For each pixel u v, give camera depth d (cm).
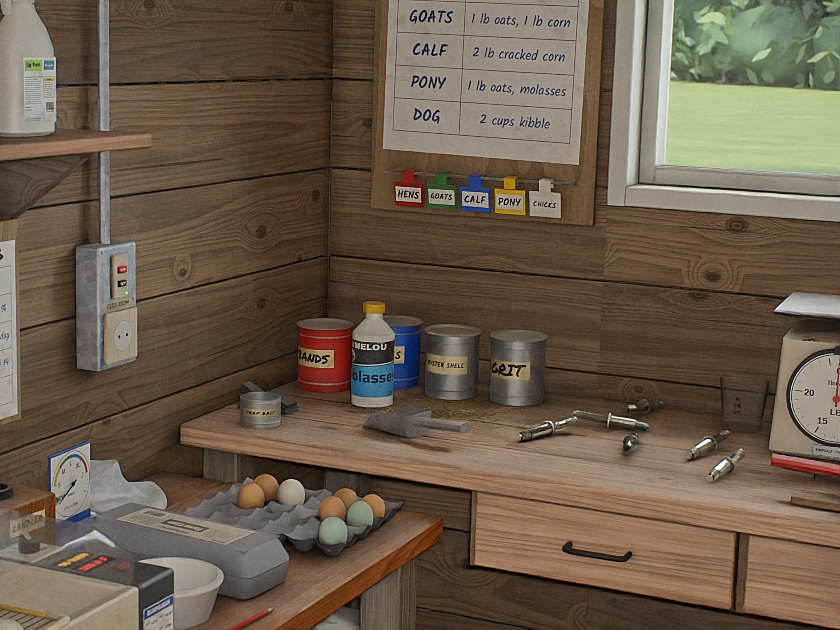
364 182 323.8
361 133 322.5
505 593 324.0
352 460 265.4
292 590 220.5
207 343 289.1
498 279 314.4
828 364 261.8
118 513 230.2
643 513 245.0
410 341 311.8
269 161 303.3
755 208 290.3
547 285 310.2
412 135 316.2
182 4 270.5
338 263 329.1
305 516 249.1
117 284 252.0
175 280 277.4
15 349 230.7
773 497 244.6
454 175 311.5
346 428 279.5
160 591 192.8
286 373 318.0
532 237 310.2
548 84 302.7
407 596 253.5
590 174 301.8
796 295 279.9
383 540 243.5
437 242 318.9
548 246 309.0
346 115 323.3
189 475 287.9
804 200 286.4
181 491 266.3
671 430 284.9
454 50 309.7
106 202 251.4
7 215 229.3
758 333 294.0
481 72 308.1
